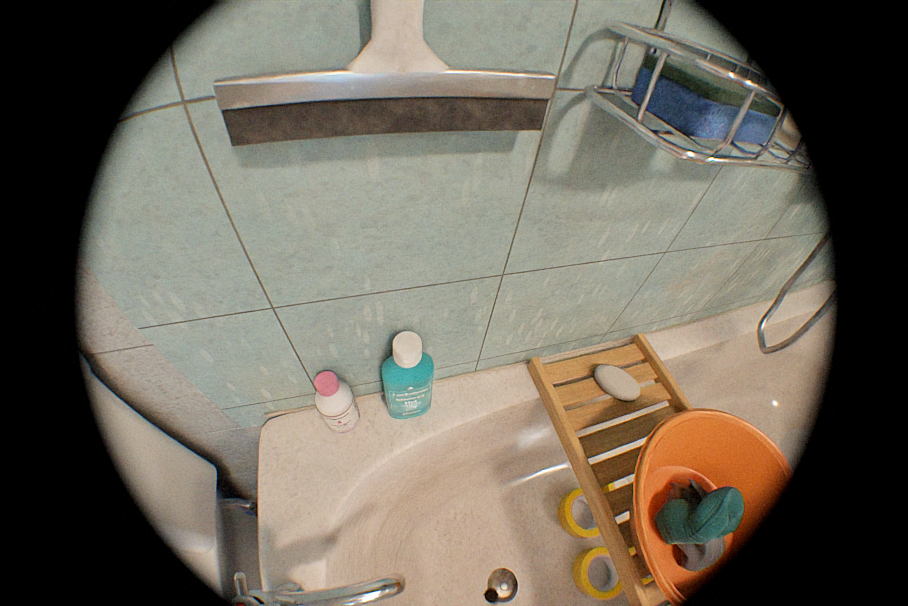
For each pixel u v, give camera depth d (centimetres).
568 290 44.9
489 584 68.3
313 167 23.1
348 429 46.1
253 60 17.0
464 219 30.6
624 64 23.0
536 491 83.2
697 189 36.2
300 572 35.8
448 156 25.4
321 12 16.3
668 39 21.0
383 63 16.6
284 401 46.8
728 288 61.7
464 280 37.3
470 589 67.5
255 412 47.1
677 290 55.0
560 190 31.1
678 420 40.6
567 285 43.9
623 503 43.1
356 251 30.0
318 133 18.8
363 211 27.0
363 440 47.5
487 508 79.4
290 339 36.7
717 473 44.0
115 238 21.7
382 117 19.2
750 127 18.6
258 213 24.4
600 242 38.8
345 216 26.9
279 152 21.5
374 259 31.3
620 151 29.3
